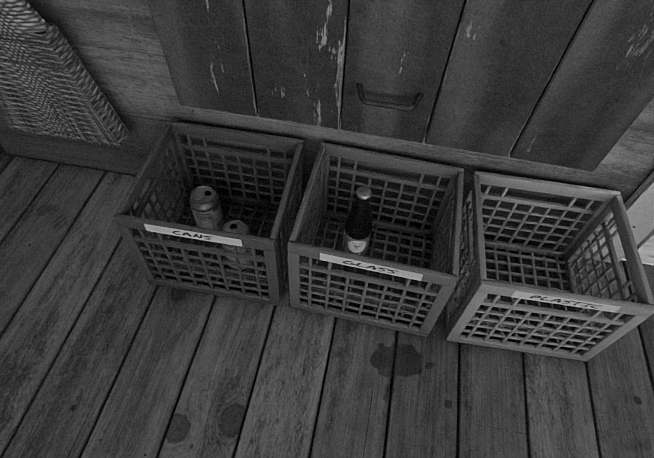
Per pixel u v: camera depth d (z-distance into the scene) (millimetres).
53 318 986
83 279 1046
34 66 891
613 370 973
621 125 772
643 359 991
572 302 797
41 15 886
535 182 949
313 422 885
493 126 828
